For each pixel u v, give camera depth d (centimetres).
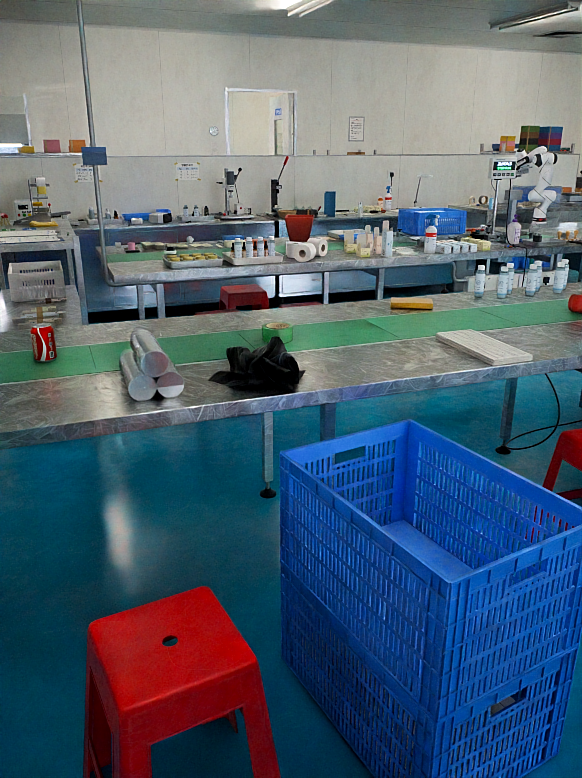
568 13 709.3
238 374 186.7
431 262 396.9
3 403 166.9
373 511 188.3
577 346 214.2
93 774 153.8
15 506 268.6
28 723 167.4
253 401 170.3
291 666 183.4
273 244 369.9
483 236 440.6
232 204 622.9
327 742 162.0
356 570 143.3
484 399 381.9
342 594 150.7
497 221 732.2
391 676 137.6
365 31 818.7
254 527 253.6
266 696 175.6
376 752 156.6
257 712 127.9
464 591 119.0
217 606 140.1
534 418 355.1
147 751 117.8
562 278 288.8
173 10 692.0
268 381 179.8
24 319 341.4
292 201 642.5
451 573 170.7
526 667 138.5
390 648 136.8
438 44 918.4
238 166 613.3
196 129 844.9
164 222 546.9
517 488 153.8
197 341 219.3
